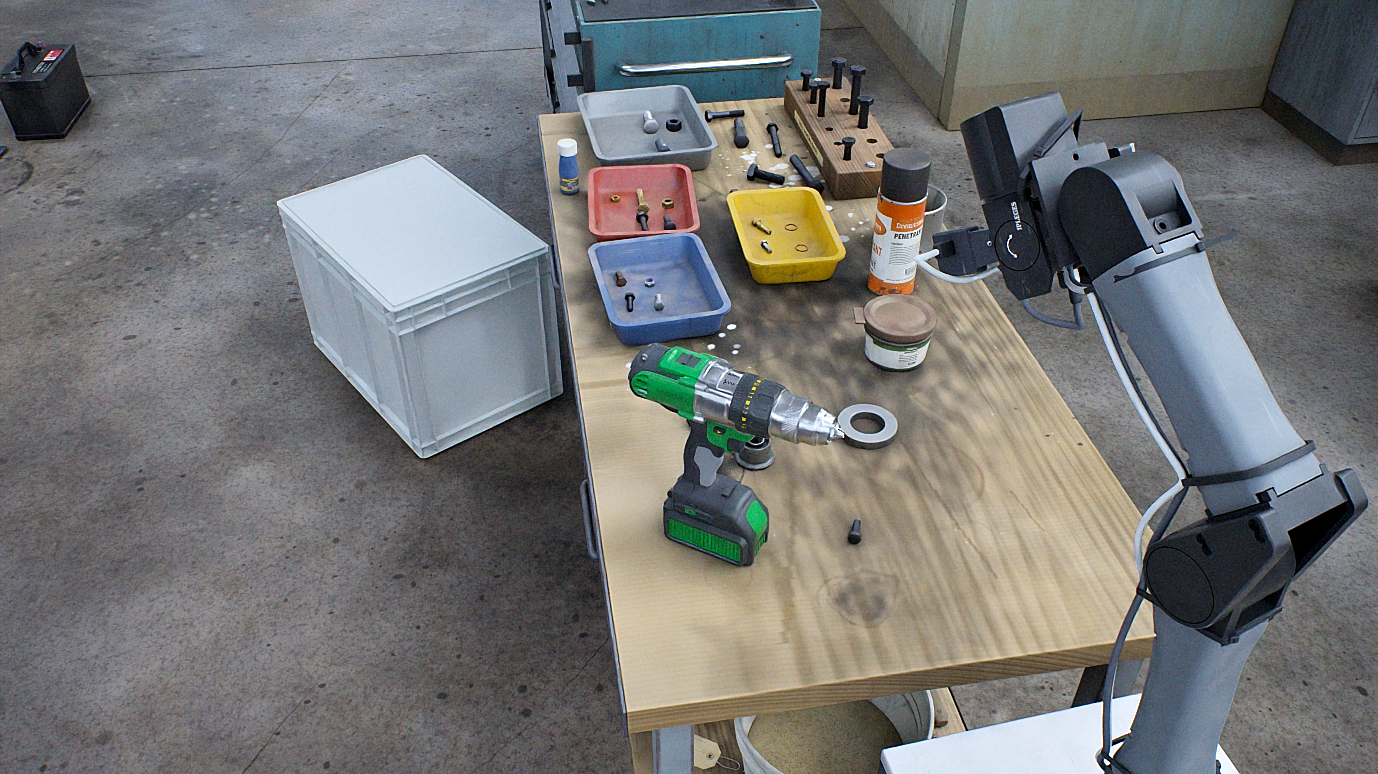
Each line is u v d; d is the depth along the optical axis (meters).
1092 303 0.755
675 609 1.133
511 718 2.038
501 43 4.538
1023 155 0.775
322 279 2.617
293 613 2.228
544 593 2.270
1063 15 3.717
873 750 1.577
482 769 1.956
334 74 4.294
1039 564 1.181
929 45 3.982
